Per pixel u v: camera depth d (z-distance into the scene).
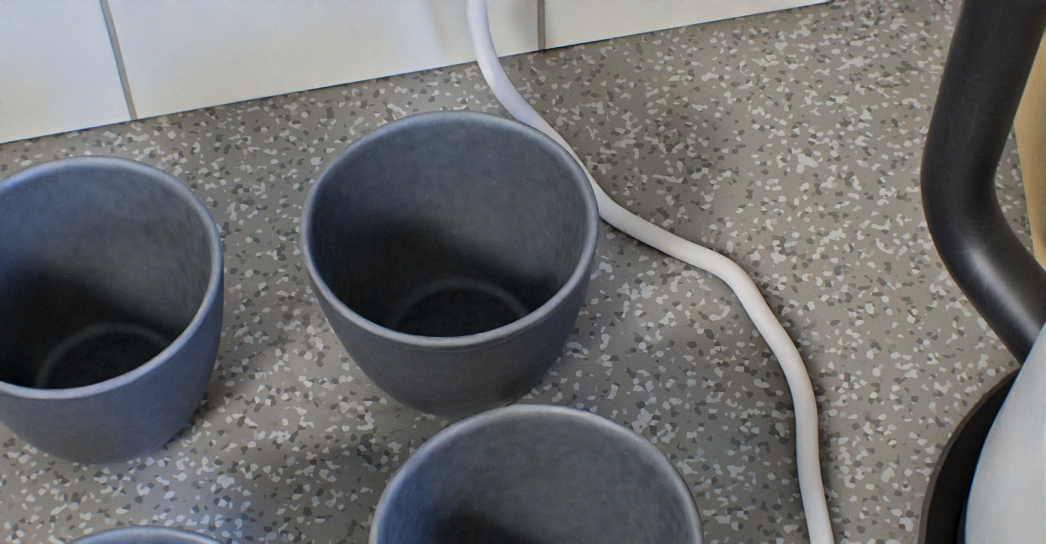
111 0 0.686
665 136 0.724
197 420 0.655
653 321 0.675
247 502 0.636
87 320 0.669
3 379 0.641
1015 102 0.560
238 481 0.641
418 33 0.729
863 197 0.705
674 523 0.562
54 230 0.647
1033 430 0.523
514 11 0.730
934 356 0.664
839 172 0.712
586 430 0.574
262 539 0.628
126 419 0.600
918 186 0.707
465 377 0.605
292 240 0.699
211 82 0.726
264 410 0.657
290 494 0.637
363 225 0.651
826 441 0.645
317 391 0.661
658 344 0.669
